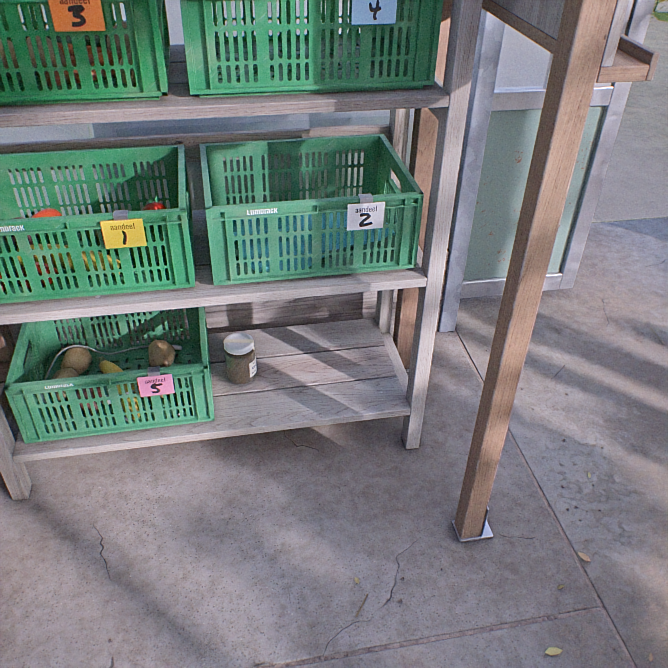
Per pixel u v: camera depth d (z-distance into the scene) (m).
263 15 1.007
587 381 1.843
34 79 1.001
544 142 0.901
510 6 1.057
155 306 1.245
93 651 1.225
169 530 1.434
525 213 0.977
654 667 1.223
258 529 1.441
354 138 1.449
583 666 1.222
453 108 1.117
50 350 1.634
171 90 1.092
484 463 1.280
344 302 1.878
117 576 1.346
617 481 1.566
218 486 1.530
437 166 1.199
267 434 1.661
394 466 1.588
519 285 1.026
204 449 1.618
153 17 0.971
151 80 1.032
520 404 1.765
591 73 0.837
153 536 1.421
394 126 1.452
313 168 1.473
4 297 1.213
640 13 1.652
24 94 1.012
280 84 1.074
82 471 1.556
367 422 1.701
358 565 1.377
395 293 1.892
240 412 1.523
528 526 1.461
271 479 1.549
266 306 1.836
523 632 1.271
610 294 2.184
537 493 1.533
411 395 1.528
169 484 1.532
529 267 1.008
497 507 1.500
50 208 1.396
